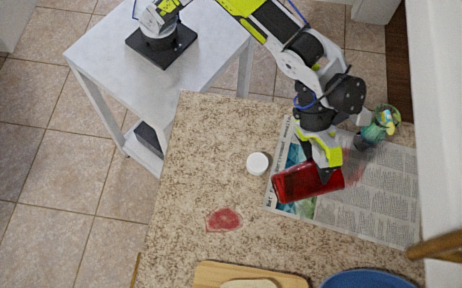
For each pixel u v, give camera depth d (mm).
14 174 1746
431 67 371
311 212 798
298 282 723
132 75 1076
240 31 1153
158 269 743
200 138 868
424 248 256
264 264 751
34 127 1853
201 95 918
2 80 1965
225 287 705
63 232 1636
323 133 725
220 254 758
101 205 1691
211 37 1141
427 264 326
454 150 321
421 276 747
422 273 750
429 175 344
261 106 908
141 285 730
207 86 1097
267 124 887
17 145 1809
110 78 1070
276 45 674
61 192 1713
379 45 2111
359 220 792
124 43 1125
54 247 1609
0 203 1686
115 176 1751
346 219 793
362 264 755
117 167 1770
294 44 672
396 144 870
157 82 1068
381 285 733
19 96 1926
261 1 690
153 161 1632
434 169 337
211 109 902
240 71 1344
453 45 352
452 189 308
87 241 1623
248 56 1246
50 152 1796
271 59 2056
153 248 760
